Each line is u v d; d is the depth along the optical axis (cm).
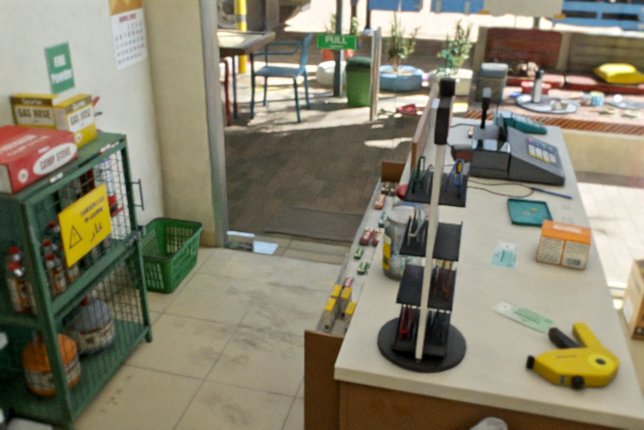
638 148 468.7
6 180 188.7
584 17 785.9
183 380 262.8
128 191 249.5
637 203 432.9
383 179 279.9
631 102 509.7
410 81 686.4
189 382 261.8
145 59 323.5
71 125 222.9
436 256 121.1
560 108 494.1
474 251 178.6
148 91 330.6
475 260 173.9
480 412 129.5
